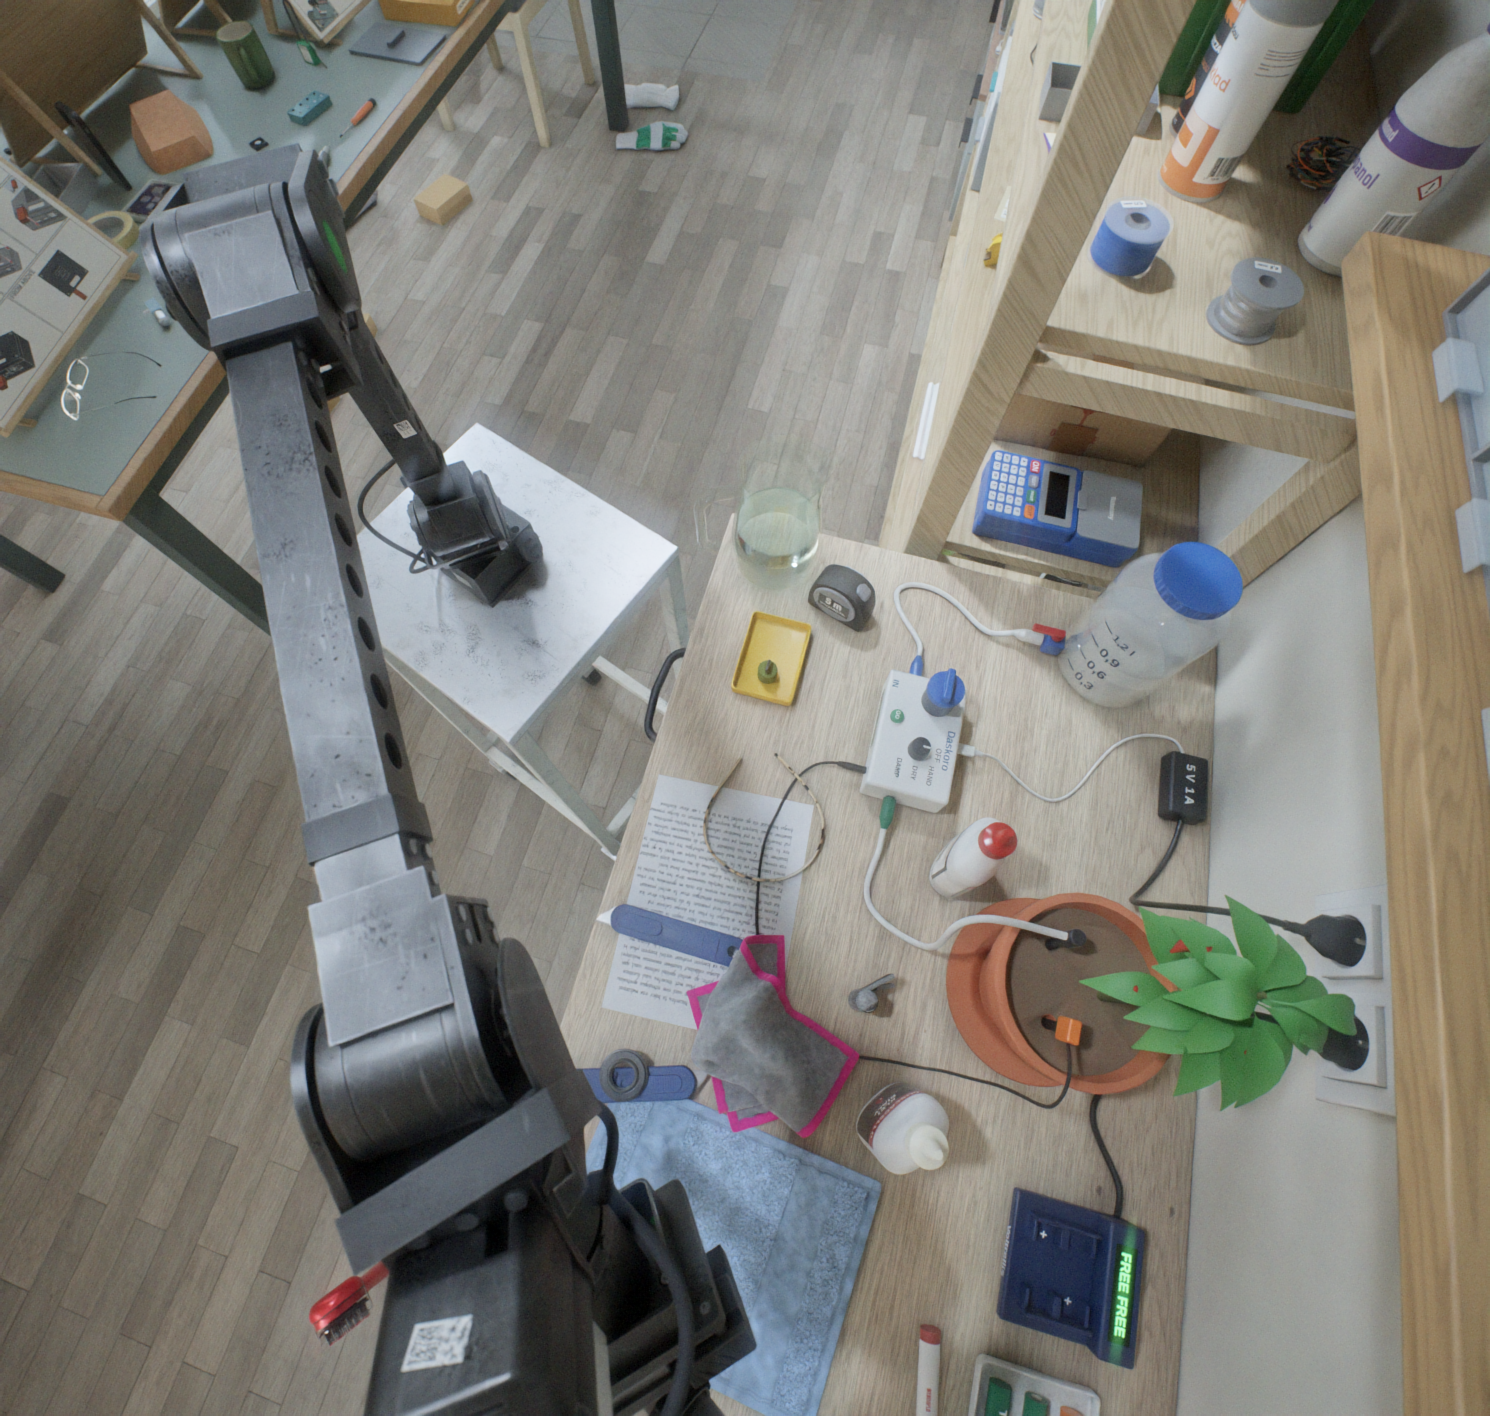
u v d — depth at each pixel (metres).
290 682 0.285
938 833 0.758
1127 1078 0.550
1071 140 0.464
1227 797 0.744
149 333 1.278
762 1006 0.662
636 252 2.395
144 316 1.295
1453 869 0.270
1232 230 0.672
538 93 2.461
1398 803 0.293
